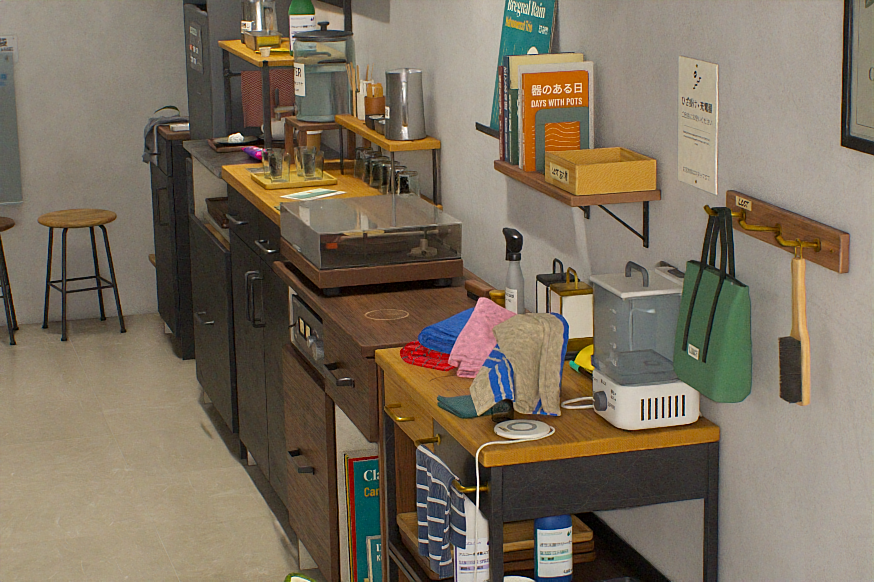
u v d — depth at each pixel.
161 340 7.308
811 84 2.938
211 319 6.051
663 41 3.470
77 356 7.103
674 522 3.608
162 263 7.173
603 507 3.335
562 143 3.764
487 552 3.688
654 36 3.508
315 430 4.527
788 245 2.906
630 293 3.277
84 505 5.481
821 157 2.926
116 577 4.931
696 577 3.528
